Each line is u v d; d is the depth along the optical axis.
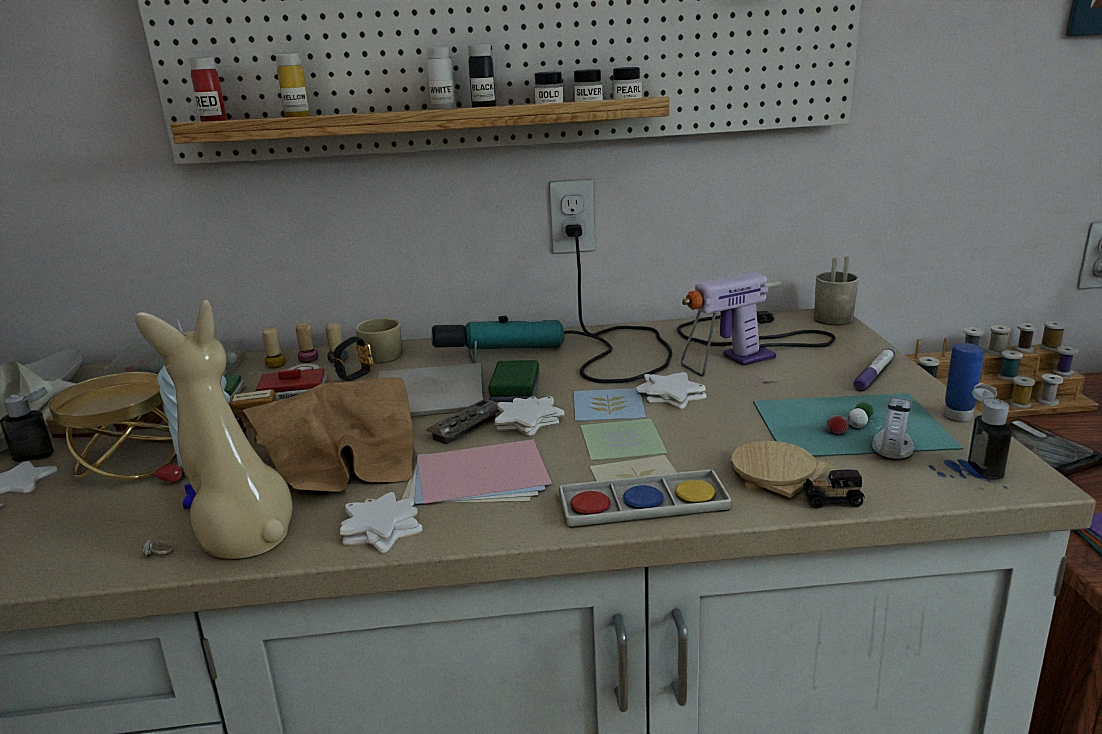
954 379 1.001
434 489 0.919
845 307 1.325
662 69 1.229
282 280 1.334
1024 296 1.462
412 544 0.831
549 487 0.919
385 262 1.338
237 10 1.151
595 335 1.314
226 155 1.220
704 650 0.919
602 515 0.842
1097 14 1.280
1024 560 0.902
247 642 0.852
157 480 0.977
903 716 0.982
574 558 0.822
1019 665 0.957
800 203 1.363
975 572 0.911
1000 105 1.333
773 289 1.415
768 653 0.929
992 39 1.293
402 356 1.301
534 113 1.137
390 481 0.943
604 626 0.886
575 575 0.858
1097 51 1.315
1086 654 1.011
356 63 1.189
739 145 1.318
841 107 1.274
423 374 1.210
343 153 1.234
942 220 1.396
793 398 1.097
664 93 1.242
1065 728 1.063
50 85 1.201
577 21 1.194
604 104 1.141
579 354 1.274
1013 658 0.953
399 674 0.894
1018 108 1.337
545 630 0.890
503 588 0.856
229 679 0.867
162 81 1.177
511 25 1.189
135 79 1.207
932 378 1.135
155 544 0.844
